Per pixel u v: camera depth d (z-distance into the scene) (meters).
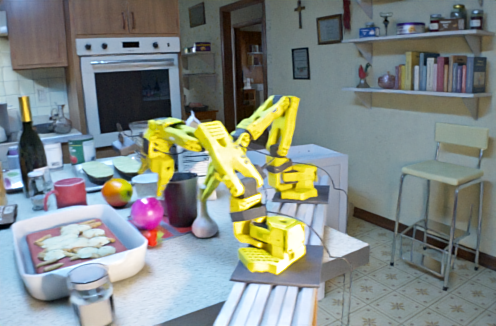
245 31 11.288
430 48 2.499
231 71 5.015
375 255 2.625
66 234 0.763
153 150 0.779
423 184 2.717
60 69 2.892
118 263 0.620
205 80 5.146
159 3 2.624
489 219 2.316
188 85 5.999
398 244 2.769
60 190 0.932
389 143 2.930
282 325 0.477
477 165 2.342
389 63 2.810
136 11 2.551
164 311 0.580
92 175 1.271
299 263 0.623
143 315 0.569
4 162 2.270
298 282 0.566
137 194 1.111
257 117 0.894
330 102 3.417
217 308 0.601
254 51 11.265
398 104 2.802
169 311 0.579
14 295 0.618
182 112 2.876
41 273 0.625
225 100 5.054
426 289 2.168
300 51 3.623
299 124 3.838
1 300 0.601
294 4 3.612
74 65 2.415
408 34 2.363
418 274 2.340
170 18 2.686
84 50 2.397
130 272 0.670
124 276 0.666
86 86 2.445
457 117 2.414
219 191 1.171
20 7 2.404
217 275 0.685
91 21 2.410
